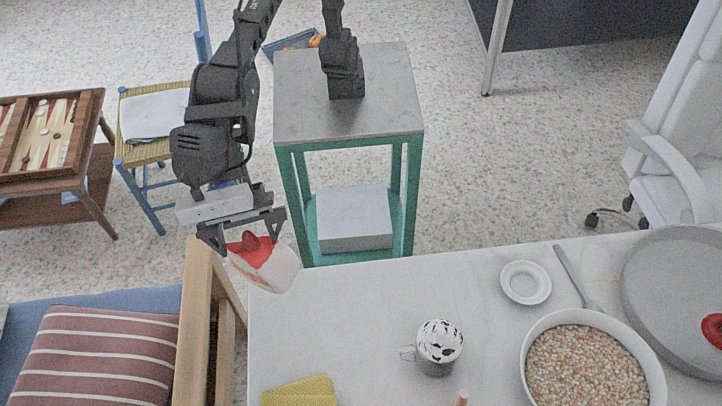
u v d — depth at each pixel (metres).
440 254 1.163
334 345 1.053
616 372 0.945
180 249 2.138
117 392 1.283
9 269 2.117
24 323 1.530
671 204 1.588
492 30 2.306
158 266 2.096
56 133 1.938
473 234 2.122
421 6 3.015
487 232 2.125
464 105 2.544
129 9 3.112
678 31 2.434
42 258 2.140
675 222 1.563
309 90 1.434
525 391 0.927
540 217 2.156
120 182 2.354
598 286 1.104
